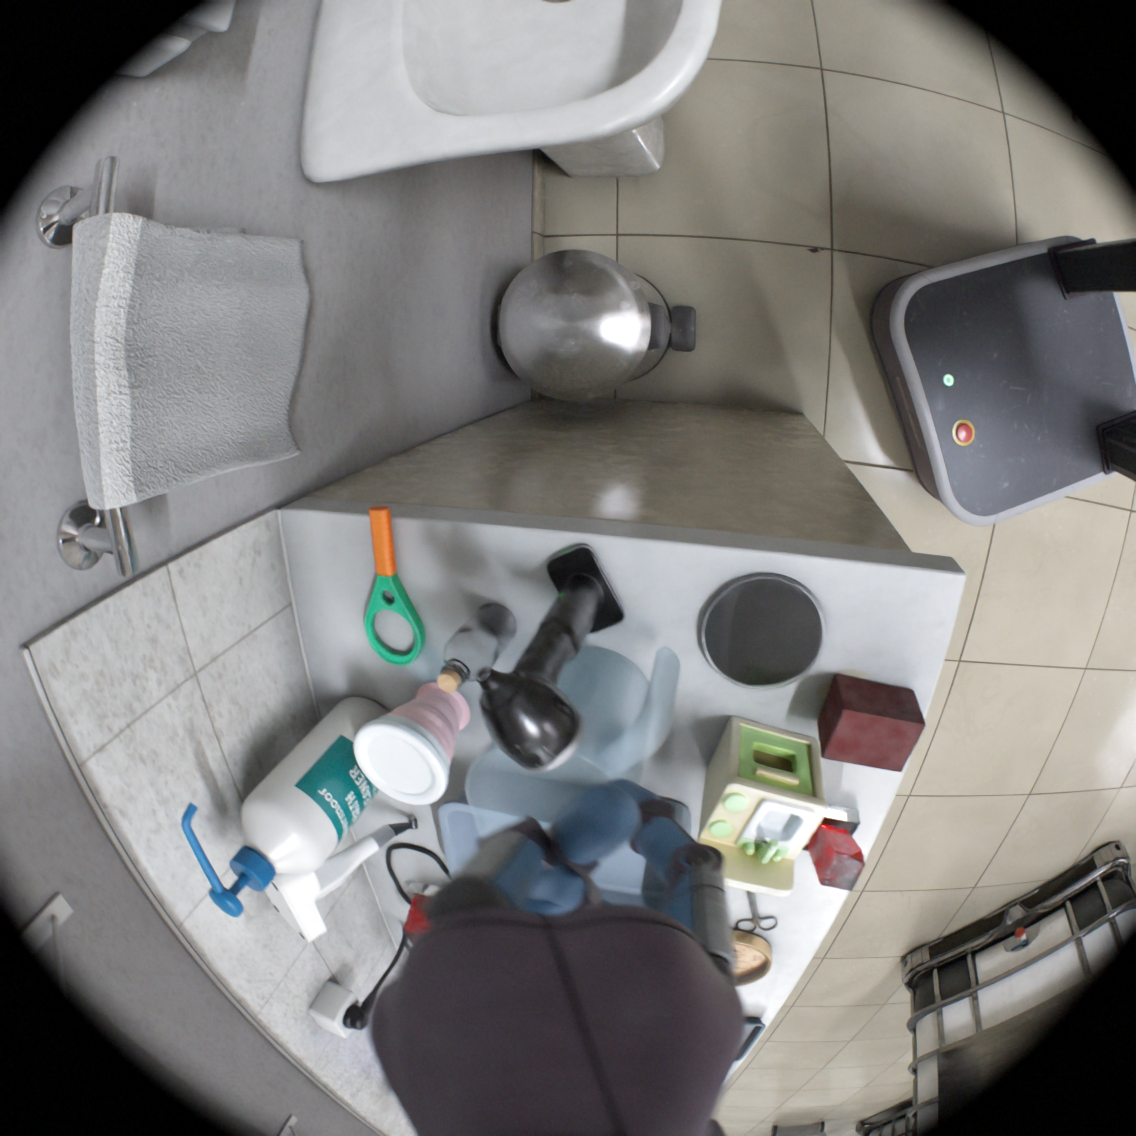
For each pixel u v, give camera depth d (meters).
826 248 1.056
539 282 0.877
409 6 0.377
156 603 0.390
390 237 0.658
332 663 0.588
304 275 0.408
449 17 0.439
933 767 1.407
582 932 0.103
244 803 0.439
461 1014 0.085
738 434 0.907
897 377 0.964
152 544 0.393
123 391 0.269
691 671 0.487
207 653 0.452
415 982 0.095
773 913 0.573
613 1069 0.077
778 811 0.415
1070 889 1.308
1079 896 1.292
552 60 0.478
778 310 1.133
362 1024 0.570
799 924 0.573
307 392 0.569
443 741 0.491
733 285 1.139
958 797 1.419
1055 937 1.220
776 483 0.627
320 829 0.446
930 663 0.430
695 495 0.573
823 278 1.081
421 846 0.667
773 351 1.168
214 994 0.413
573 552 0.467
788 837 0.411
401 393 0.758
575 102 0.386
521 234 1.083
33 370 0.253
